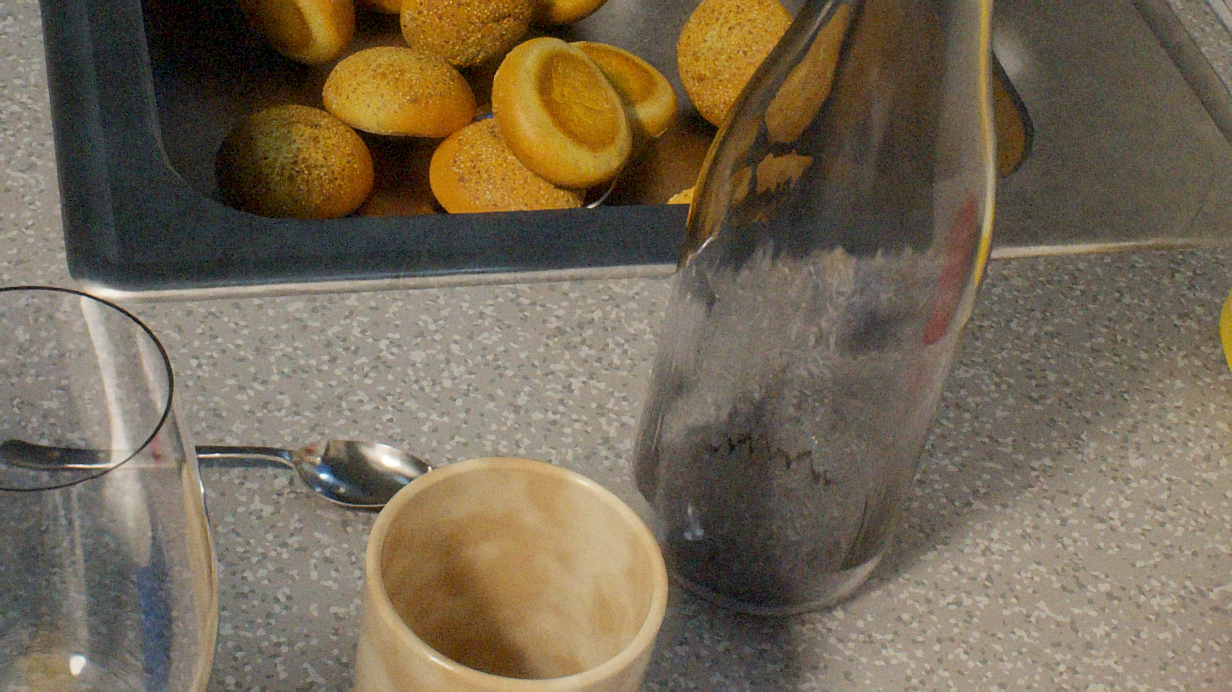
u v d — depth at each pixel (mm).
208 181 1121
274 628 708
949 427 813
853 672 724
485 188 1103
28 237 827
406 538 640
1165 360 855
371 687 618
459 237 853
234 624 707
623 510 635
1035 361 845
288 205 1087
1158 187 931
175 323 803
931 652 735
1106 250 898
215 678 691
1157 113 969
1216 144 958
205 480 750
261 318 811
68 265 818
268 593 718
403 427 779
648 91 1159
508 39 1195
